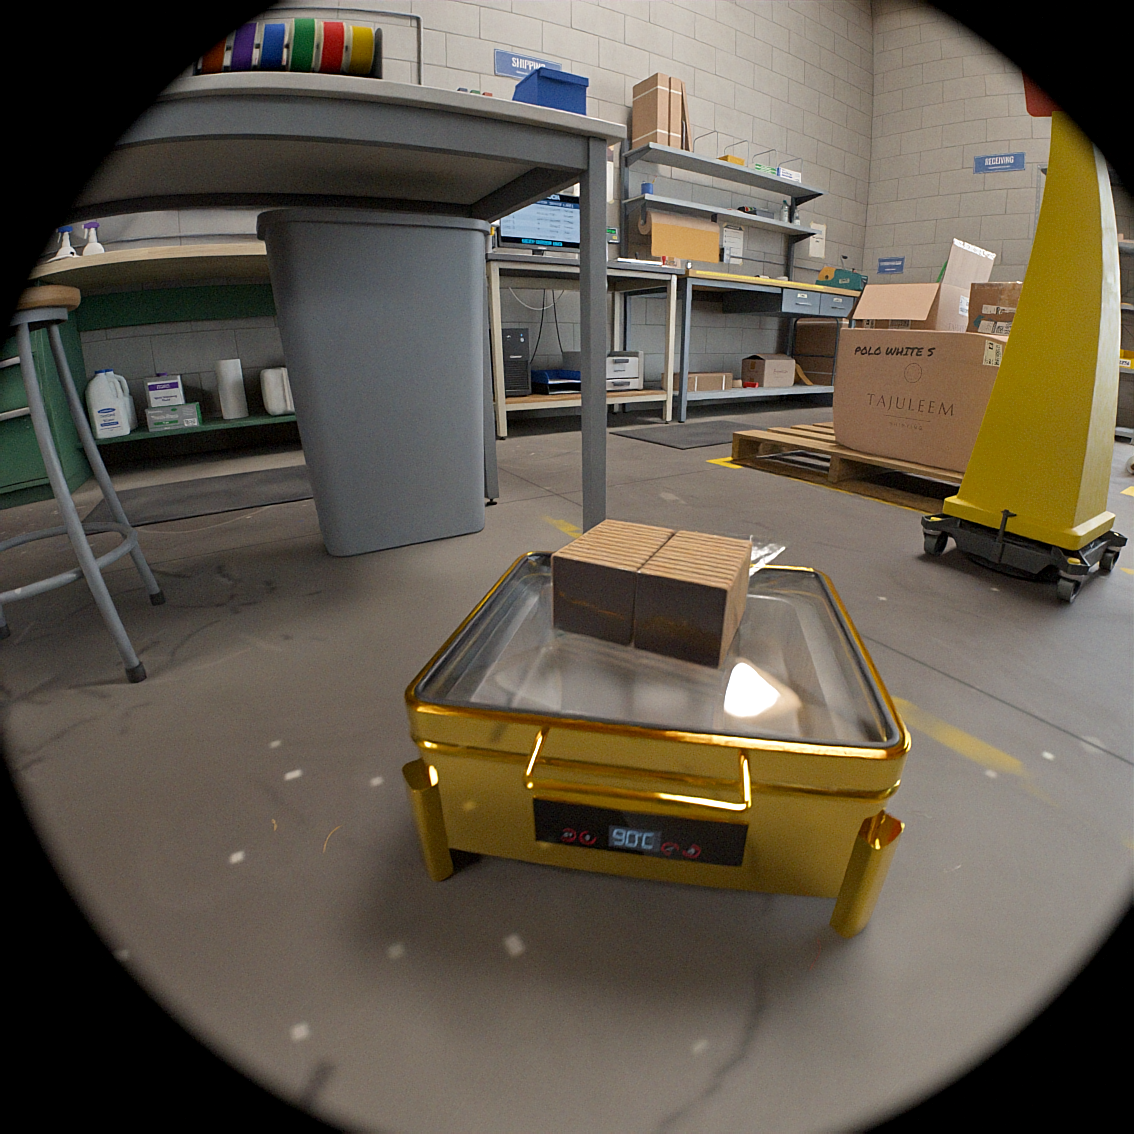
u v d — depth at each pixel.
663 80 3.108
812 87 4.133
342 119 0.732
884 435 1.834
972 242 4.201
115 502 0.950
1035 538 1.103
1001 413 1.153
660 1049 0.373
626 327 3.782
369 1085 0.336
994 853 0.524
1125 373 3.486
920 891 0.491
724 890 0.507
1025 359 1.094
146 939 0.416
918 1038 0.361
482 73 2.860
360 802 0.605
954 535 1.259
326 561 1.292
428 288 1.204
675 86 3.163
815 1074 0.347
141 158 0.793
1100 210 0.904
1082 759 0.641
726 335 4.424
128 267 1.890
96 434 2.108
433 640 0.951
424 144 0.805
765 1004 0.403
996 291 1.894
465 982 0.421
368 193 1.260
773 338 4.723
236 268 2.293
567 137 0.921
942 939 0.442
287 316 1.086
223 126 0.651
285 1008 0.384
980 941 0.434
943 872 0.509
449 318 1.253
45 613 1.006
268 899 0.480
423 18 2.587
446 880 0.515
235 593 1.120
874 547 1.384
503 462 2.357
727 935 0.463
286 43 0.671
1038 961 0.402
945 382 1.621
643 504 1.750
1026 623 0.994
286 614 1.035
